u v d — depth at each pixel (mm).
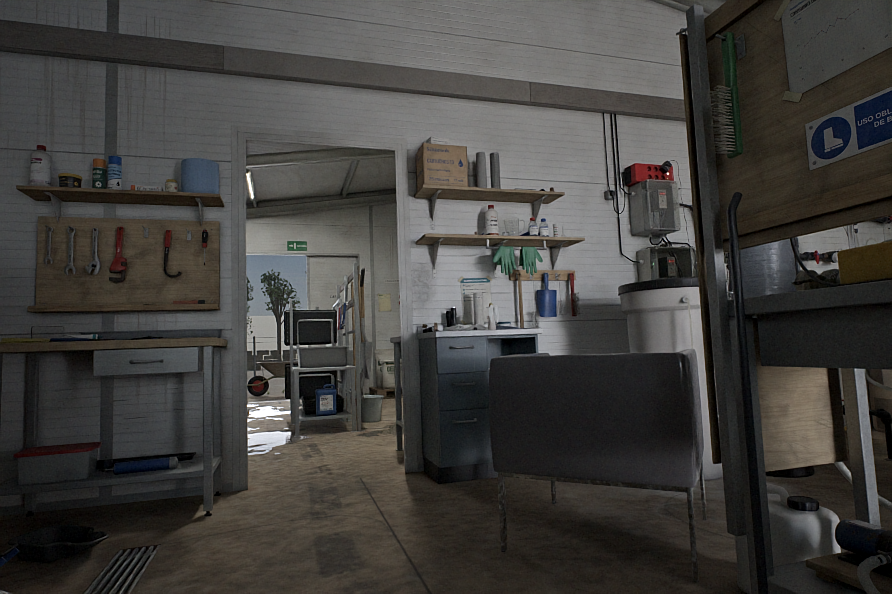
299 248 8920
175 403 2978
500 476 2011
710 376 1338
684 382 1716
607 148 3954
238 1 3280
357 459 3774
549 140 3820
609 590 1648
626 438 1780
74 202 2926
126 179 3011
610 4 4082
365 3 3515
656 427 1738
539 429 1924
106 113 3011
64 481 2449
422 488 2929
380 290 9251
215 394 2973
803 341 1182
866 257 1056
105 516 2628
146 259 2976
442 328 3444
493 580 1749
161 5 3150
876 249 1038
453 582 1746
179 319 3023
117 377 2909
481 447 3029
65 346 2426
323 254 9026
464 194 3454
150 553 2148
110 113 3017
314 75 3311
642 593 1620
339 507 2632
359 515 2492
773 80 1198
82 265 2883
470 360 3059
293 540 2193
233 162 3183
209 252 3073
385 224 9384
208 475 2582
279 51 3324
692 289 2897
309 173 7806
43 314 2837
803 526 1448
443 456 2962
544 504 2554
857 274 1073
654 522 2244
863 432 1389
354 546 2100
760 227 1215
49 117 2929
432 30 3636
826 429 1435
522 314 3558
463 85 3596
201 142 3144
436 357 3017
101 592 1772
